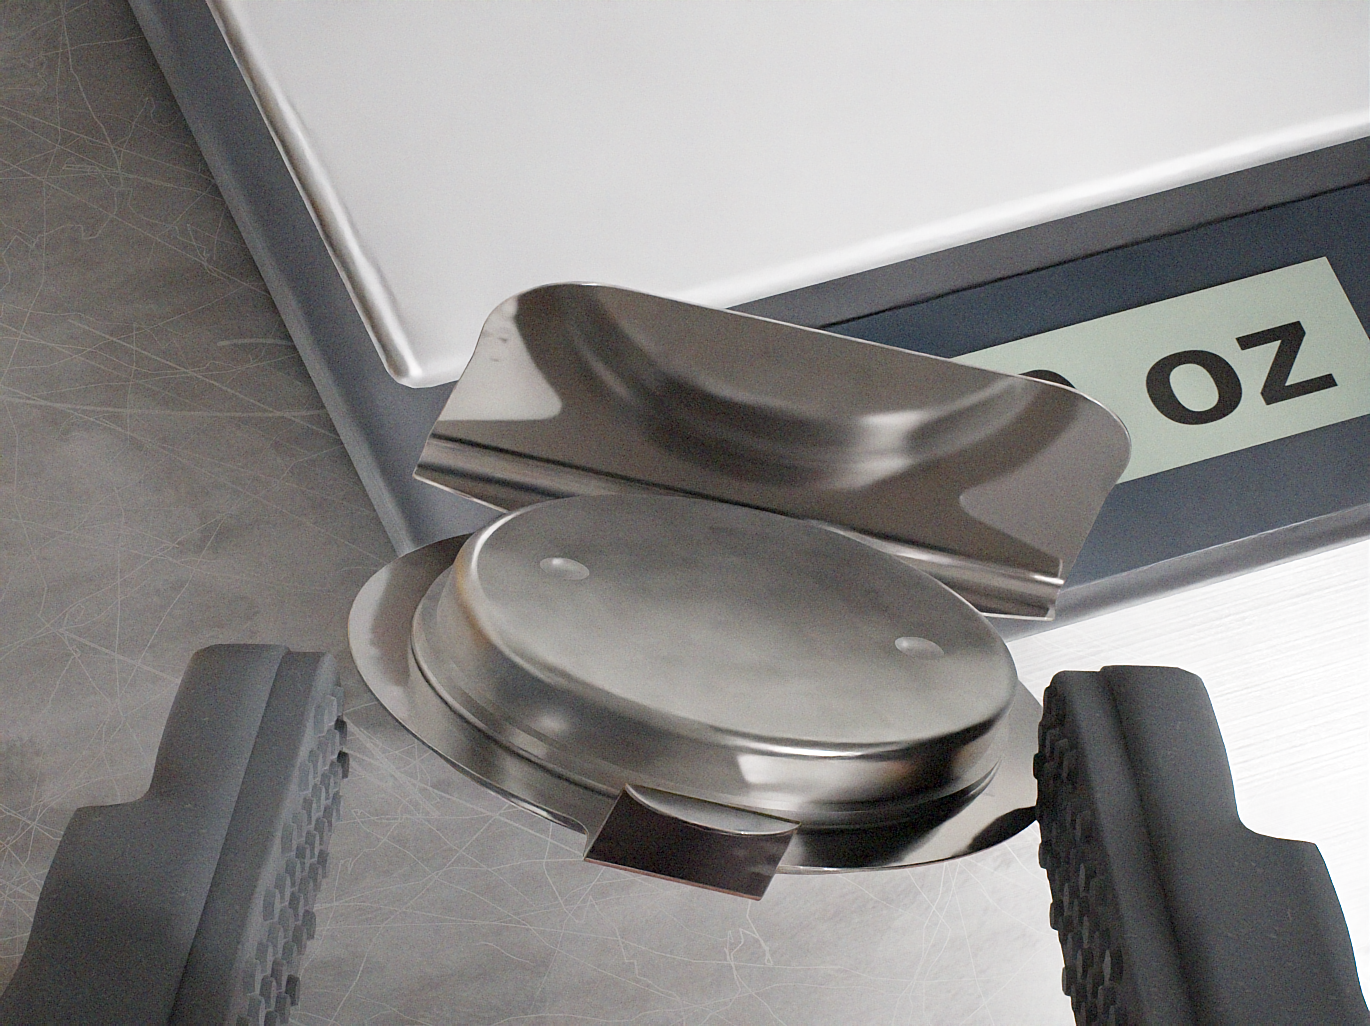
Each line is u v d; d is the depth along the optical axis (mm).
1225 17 326
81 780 381
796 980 384
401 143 317
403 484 331
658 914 384
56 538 385
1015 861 389
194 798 182
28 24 395
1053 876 195
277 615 386
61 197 392
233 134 335
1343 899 391
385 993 380
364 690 385
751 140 320
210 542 387
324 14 318
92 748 382
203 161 394
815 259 319
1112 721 191
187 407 389
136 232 392
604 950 383
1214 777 185
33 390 388
